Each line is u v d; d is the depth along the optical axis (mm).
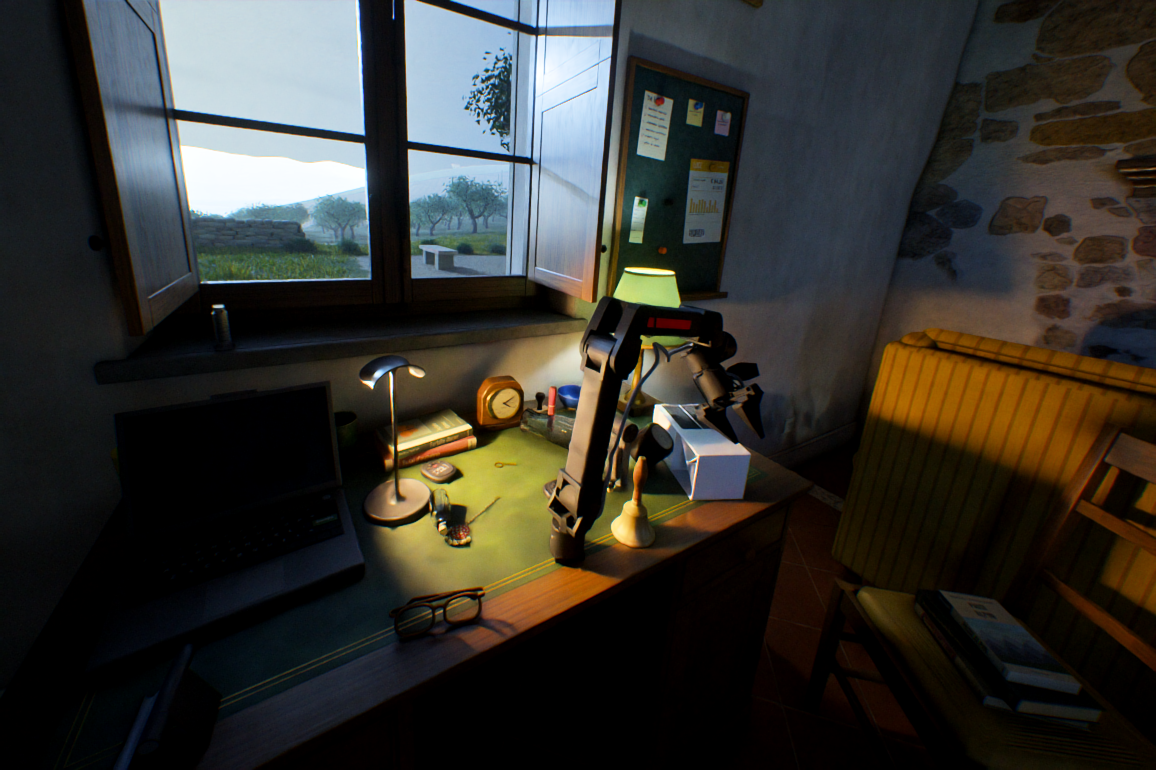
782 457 2325
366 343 1031
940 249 2328
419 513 800
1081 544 1020
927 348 1267
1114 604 984
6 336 743
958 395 1194
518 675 1243
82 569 650
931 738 795
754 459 1063
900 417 1317
